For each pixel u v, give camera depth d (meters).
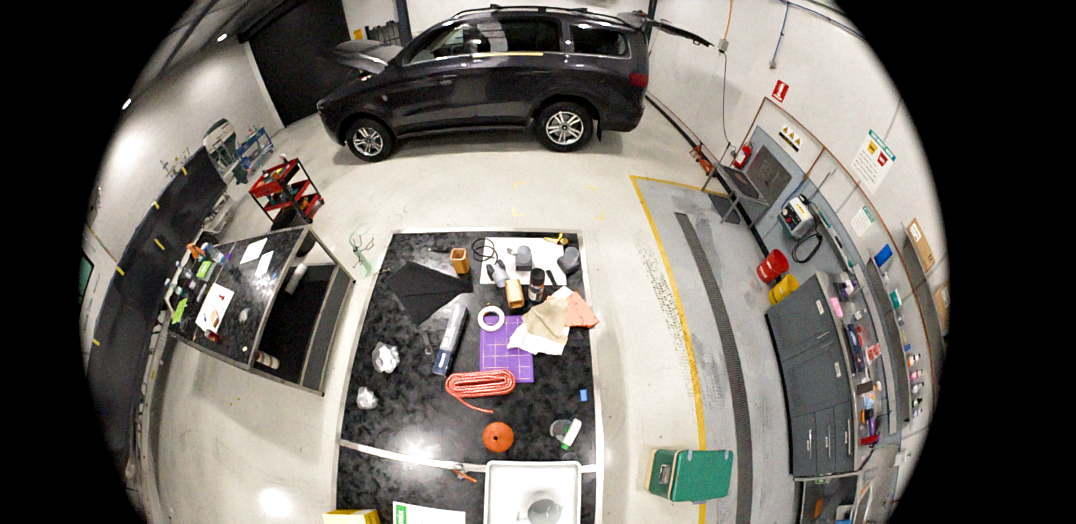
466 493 0.786
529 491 0.788
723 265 2.301
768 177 2.096
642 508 1.286
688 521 1.168
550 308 1.125
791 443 1.255
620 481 1.409
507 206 2.678
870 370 0.669
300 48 3.414
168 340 1.751
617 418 1.637
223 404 1.495
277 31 2.479
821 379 1.072
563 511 0.742
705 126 3.175
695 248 2.407
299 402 1.641
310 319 1.687
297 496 1.222
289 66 3.783
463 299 1.193
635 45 1.839
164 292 1.355
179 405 1.296
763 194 2.259
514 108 2.681
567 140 3.101
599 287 2.170
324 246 1.741
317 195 2.747
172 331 1.037
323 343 1.757
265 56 3.016
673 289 2.153
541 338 1.080
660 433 1.554
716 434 1.490
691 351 1.853
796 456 1.103
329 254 1.820
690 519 1.174
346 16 3.118
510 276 1.251
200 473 0.958
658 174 3.087
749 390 1.628
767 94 1.584
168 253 1.375
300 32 2.930
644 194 2.830
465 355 1.061
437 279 1.233
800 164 1.494
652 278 2.213
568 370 1.024
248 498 1.061
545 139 3.069
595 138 3.536
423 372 1.023
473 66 2.177
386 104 2.491
